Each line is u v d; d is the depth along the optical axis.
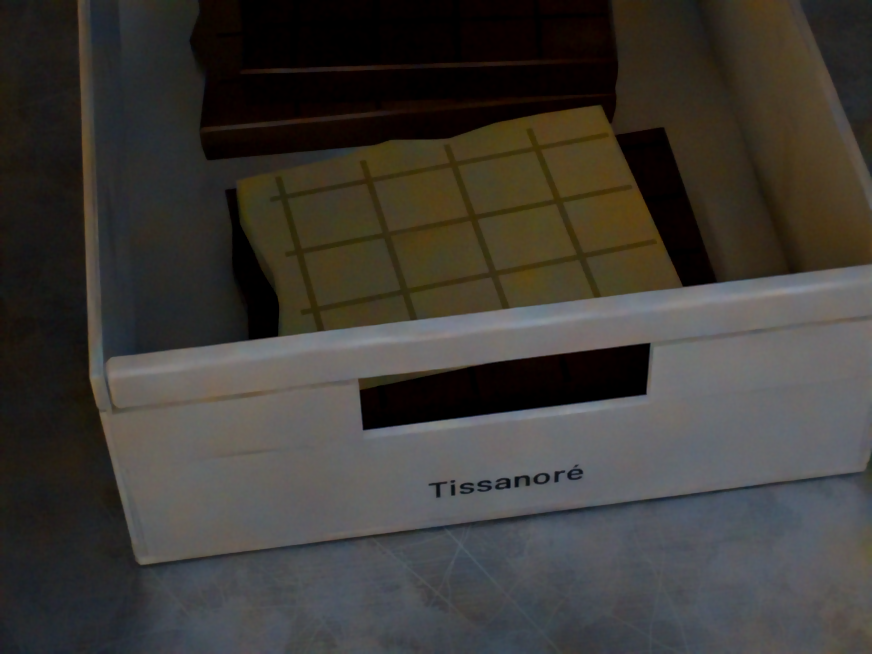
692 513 0.803
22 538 0.804
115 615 0.778
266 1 0.947
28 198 0.933
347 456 0.757
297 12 0.941
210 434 0.736
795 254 0.867
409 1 0.944
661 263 0.828
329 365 0.715
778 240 0.893
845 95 0.964
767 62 0.874
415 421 0.812
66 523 0.808
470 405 0.808
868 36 0.992
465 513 0.796
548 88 0.926
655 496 0.805
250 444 0.743
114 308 0.780
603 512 0.804
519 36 0.925
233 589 0.785
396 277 0.827
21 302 0.889
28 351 0.870
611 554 0.791
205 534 0.782
